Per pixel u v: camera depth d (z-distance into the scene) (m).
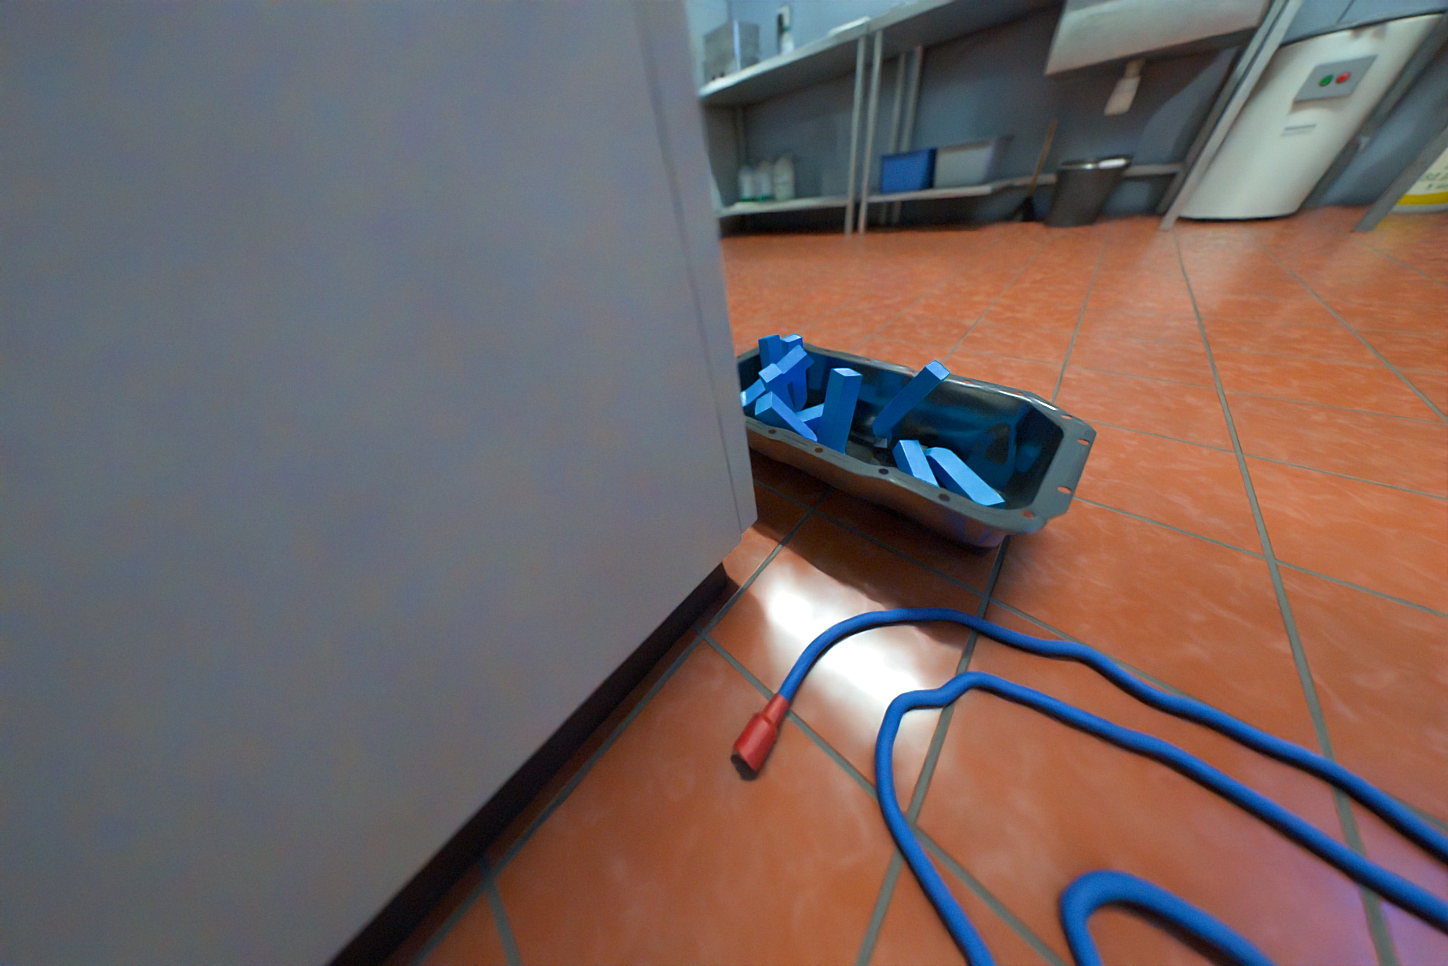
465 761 0.168
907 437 0.482
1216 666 0.264
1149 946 0.176
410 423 0.107
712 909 0.201
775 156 2.830
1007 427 0.389
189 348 0.075
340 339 0.090
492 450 0.127
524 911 0.208
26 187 0.058
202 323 0.075
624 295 0.144
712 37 2.271
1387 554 0.314
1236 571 0.317
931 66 1.999
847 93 2.311
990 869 0.201
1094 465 0.439
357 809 0.137
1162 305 0.815
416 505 0.116
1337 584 0.299
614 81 0.114
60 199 0.060
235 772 0.105
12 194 0.057
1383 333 0.612
